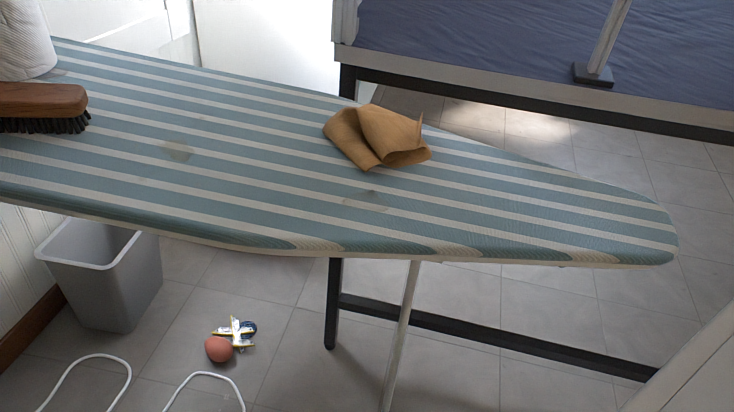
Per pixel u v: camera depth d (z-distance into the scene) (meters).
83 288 1.320
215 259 1.677
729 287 1.825
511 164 0.691
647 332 1.636
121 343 1.423
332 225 0.566
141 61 0.797
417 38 0.942
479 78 0.878
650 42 1.027
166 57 1.753
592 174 2.263
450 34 0.971
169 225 0.548
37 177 0.577
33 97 0.617
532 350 1.291
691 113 0.848
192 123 0.687
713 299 1.774
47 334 1.426
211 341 1.385
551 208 0.628
